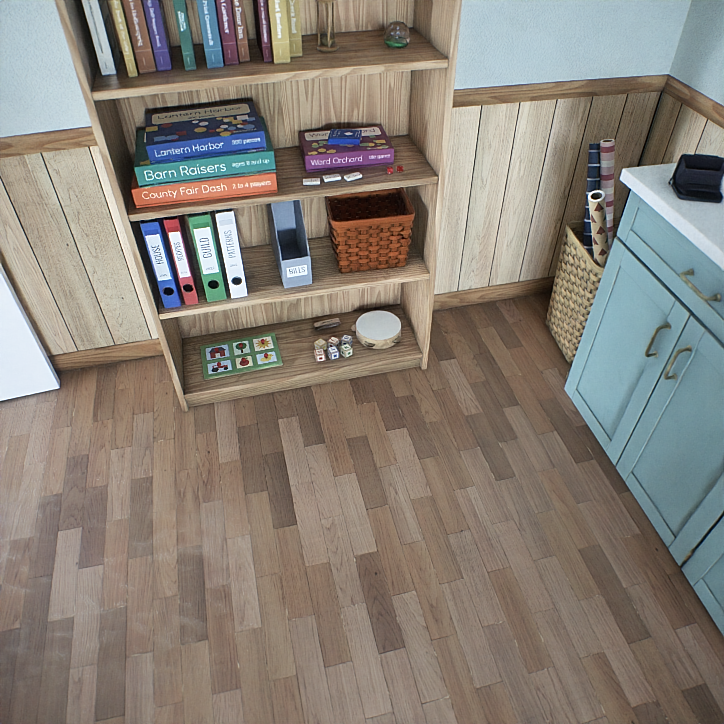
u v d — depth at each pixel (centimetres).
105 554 168.6
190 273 173.3
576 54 186.7
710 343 131.2
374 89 176.7
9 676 144.1
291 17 141.1
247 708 139.8
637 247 150.7
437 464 191.5
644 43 189.2
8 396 209.5
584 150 212.5
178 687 143.1
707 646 149.2
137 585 162.0
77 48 124.2
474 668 146.5
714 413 134.3
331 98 175.5
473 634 152.6
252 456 193.9
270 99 171.4
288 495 183.2
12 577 163.1
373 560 167.7
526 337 235.4
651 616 155.3
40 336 210.9
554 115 200.1
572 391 196.3
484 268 240.0
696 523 145.4
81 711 138.7
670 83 197.5
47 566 165.7
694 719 136.9
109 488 184.8
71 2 124.2
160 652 149.1
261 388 211.6
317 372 210.6
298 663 147.5
